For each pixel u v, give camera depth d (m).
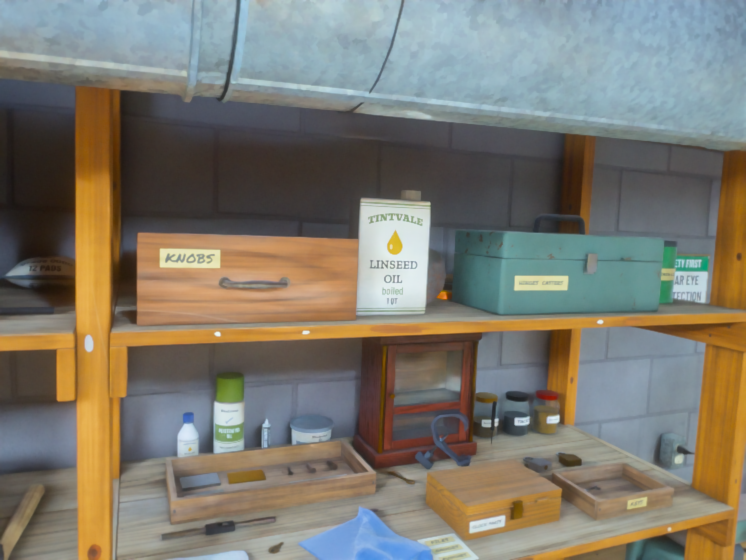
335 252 0.832
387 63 0.409
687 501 1.223
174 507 1.042
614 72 0.472
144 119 1.261
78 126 0.682
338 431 1.512
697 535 1.281
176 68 0.378
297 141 1.394
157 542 0.986
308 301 0.823
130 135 1.251
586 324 0.991
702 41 0.486
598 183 1.765
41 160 1.191
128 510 1.088
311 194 1.421
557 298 1.004
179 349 1.337
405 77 0.424
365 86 0.424
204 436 1.379
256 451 1.286
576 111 0.500
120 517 1.061
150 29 0.349
